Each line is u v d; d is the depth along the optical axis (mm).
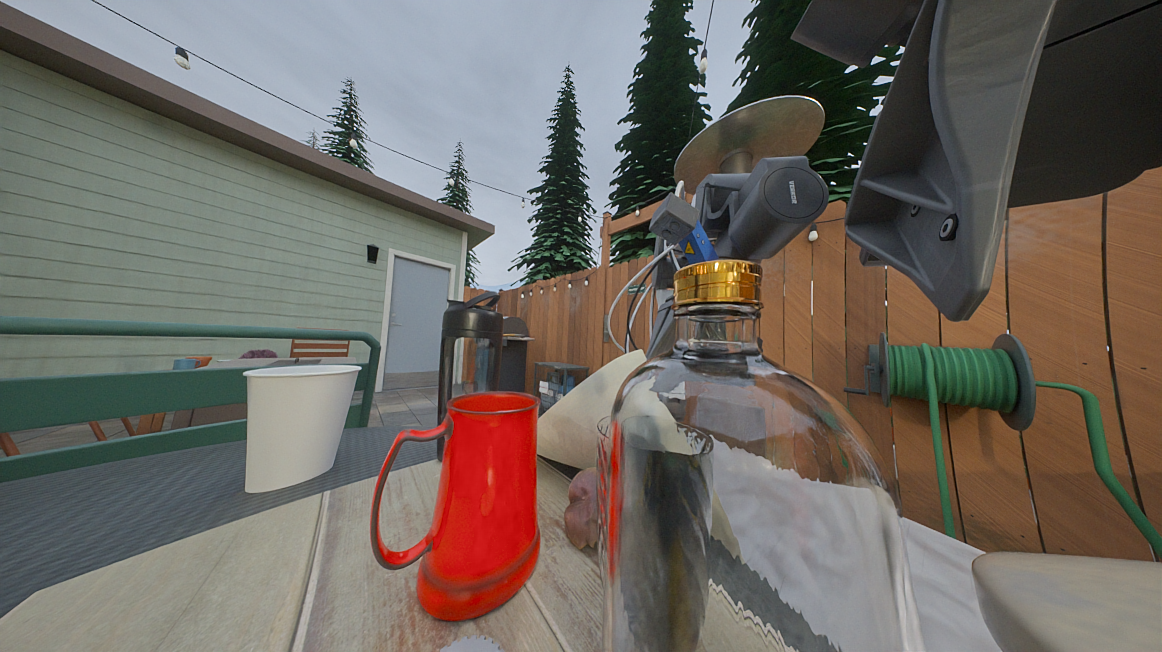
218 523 263
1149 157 119
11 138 2865
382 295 4307
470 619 167
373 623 167
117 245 3044
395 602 178
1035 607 52
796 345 1813
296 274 3698
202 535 247
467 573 169
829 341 1700
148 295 3116
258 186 3535
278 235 3611
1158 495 1194
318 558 213
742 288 80
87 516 293
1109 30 110
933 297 108
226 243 3380
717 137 1616
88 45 2824
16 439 2701
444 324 360
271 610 181
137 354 3082
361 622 168
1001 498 1338
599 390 277
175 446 441
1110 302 1244
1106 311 1252
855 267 1649
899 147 133
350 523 246
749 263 81
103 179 3033
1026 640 51
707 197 322
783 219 222
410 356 4632
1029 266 1332
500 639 158
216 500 295
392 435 452
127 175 3091
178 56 1969
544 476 334
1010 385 1162
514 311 5066
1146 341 1211
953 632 289
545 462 372
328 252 3900
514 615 170
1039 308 1311
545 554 215
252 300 3478
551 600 179
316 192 3843
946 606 315
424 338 4786
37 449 2478
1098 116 117
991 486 1351
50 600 212
